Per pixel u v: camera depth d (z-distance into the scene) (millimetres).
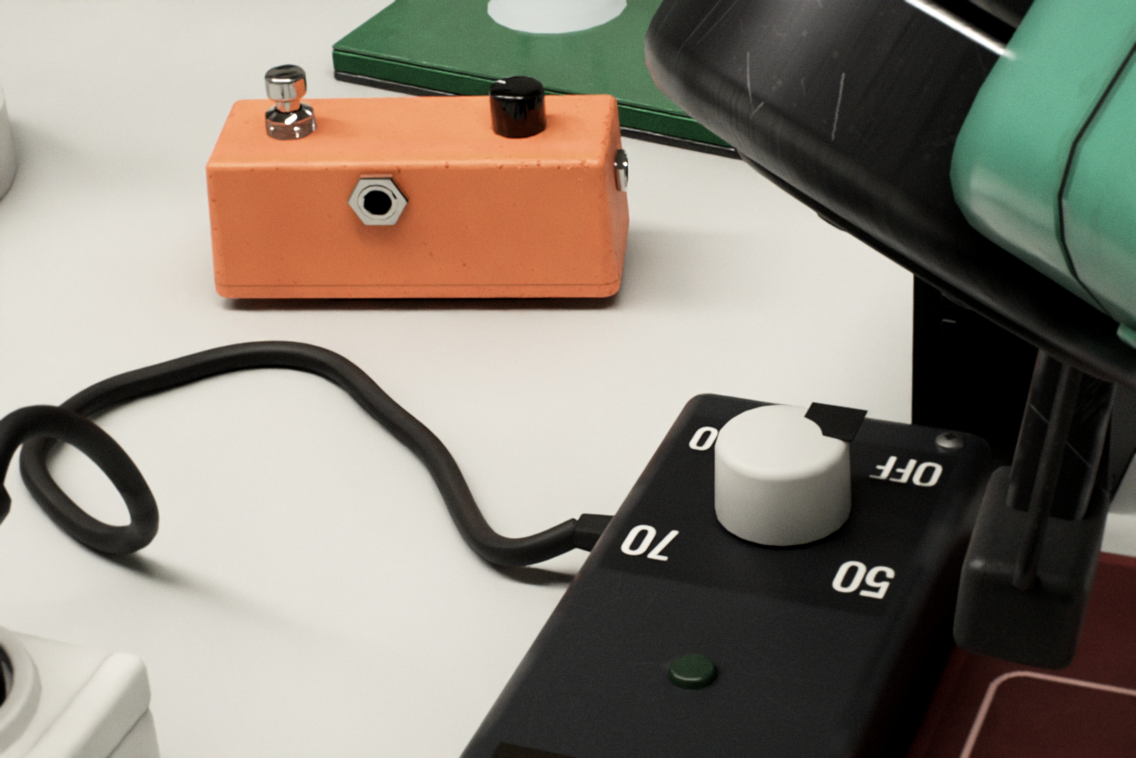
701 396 556
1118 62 197
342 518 578
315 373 630
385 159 634
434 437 592
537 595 551
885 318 636
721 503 512
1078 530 386
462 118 650
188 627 548
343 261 646
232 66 778
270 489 590
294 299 660
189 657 539
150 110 756
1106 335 234
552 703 473
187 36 798
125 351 644
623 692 474
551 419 607
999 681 509
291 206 640
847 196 234
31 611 556
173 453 604
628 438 599
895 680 482
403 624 545
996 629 385
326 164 634
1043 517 369
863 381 613
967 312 551
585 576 505
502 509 578
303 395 622
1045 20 209
